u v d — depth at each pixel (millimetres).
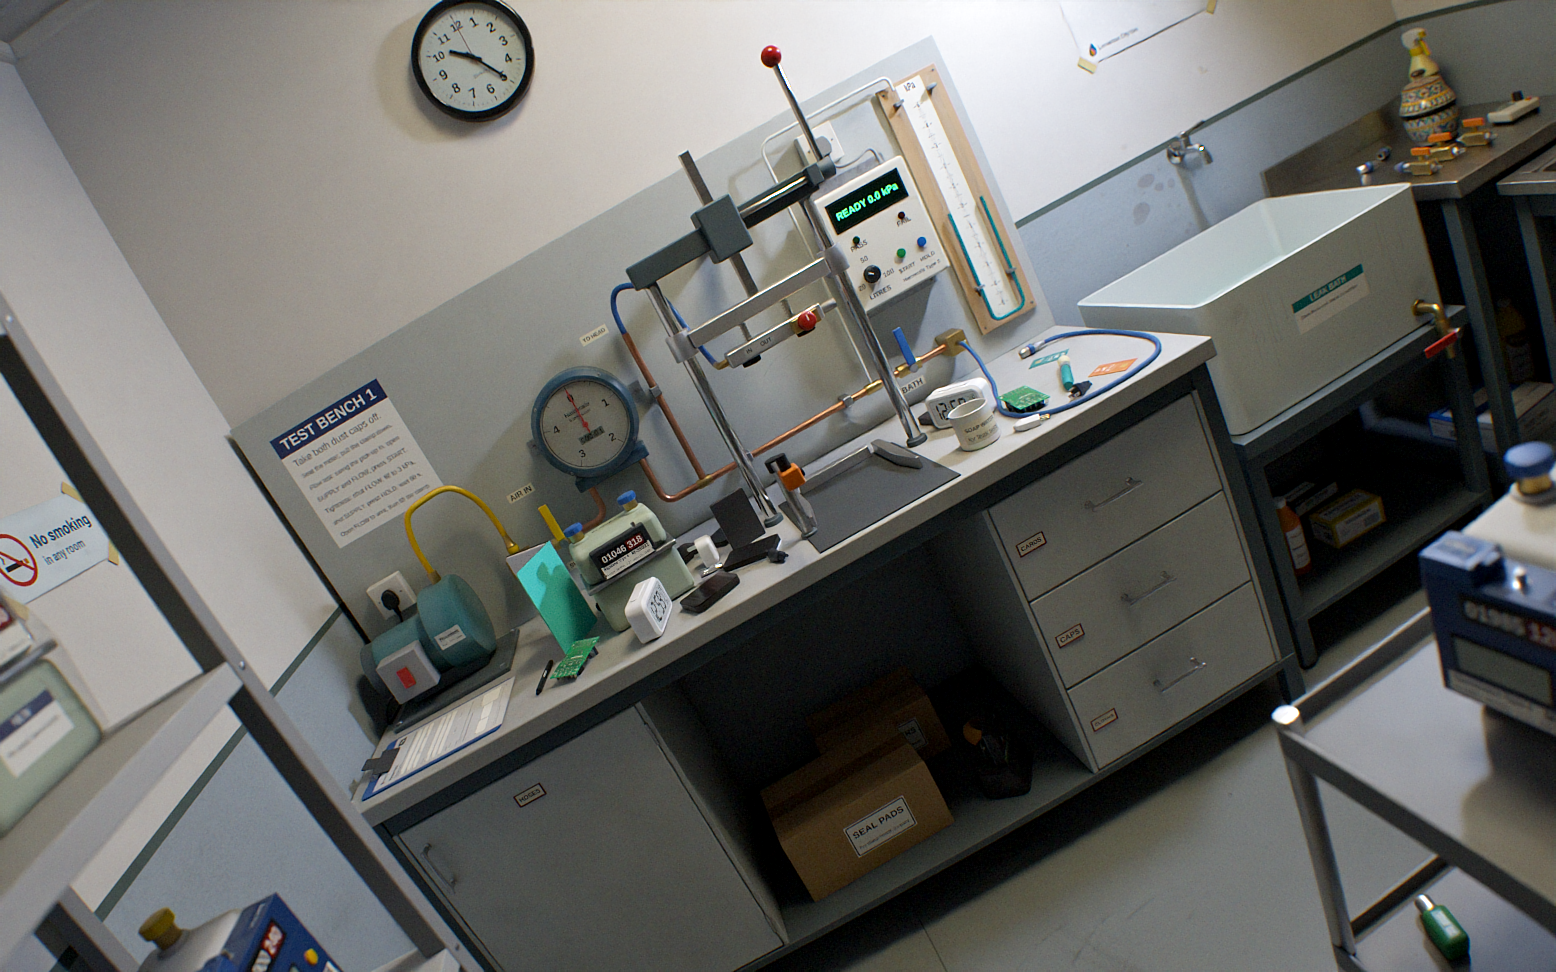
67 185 1821
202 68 1858
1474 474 1873
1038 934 1712
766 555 1718
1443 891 890
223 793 1377
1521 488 646
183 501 1702
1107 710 1784
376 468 2057
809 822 1871
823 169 1680
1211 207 2196
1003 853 1954
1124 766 1993
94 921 953
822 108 1941
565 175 2009
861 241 1979
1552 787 607
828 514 1766
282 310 2008
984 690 2278
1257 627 1781
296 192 1949
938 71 1981
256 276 1983
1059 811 1977
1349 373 1758
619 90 1977
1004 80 2064
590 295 2018
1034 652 1793
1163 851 1727
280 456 2025
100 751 791
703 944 1810
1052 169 2129
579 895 1748
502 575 2155
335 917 1482
